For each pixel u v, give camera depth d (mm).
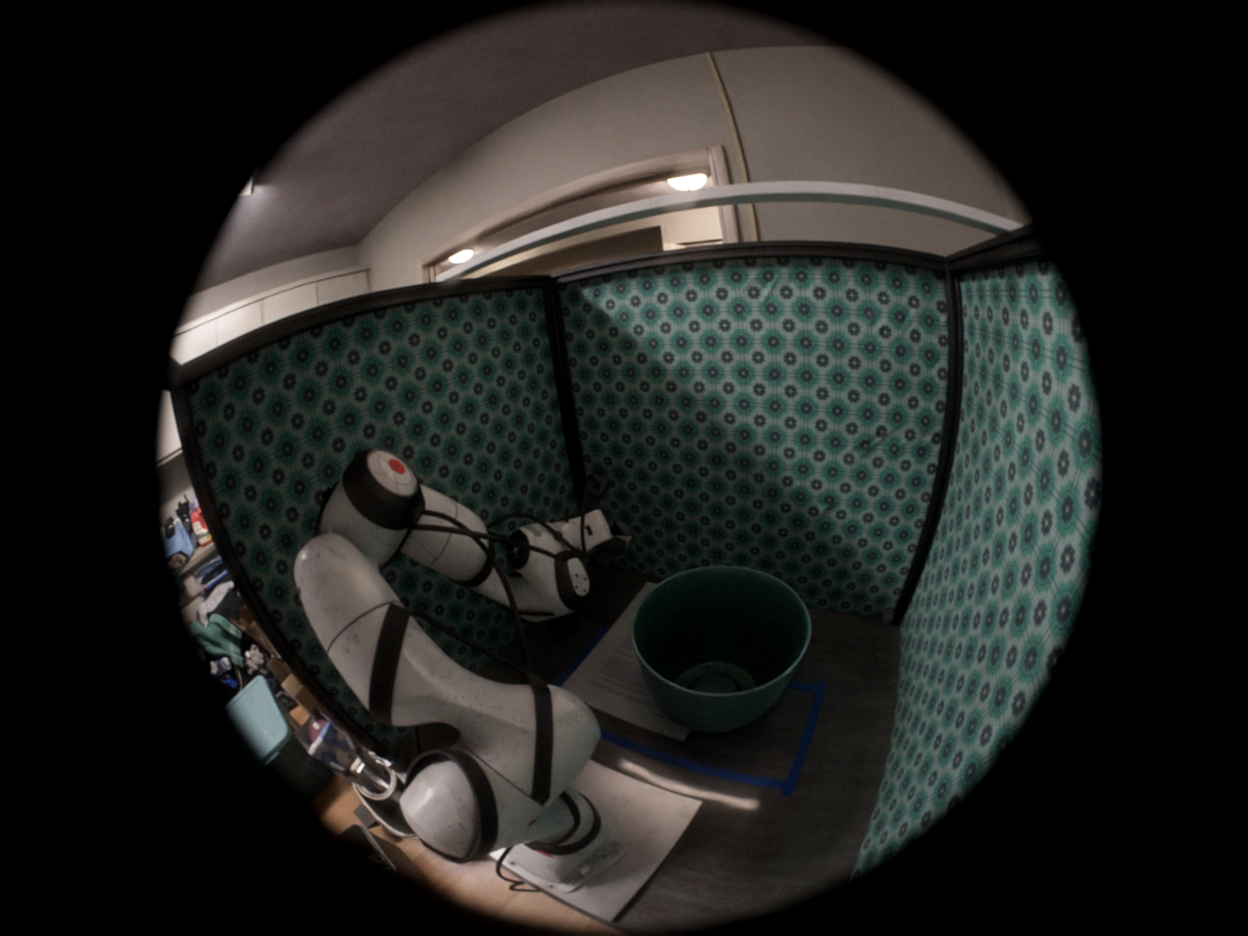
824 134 731
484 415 743
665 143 1019
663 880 266
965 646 297
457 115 969
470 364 693
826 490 715
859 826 263
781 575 846
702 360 748
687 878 264
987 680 196
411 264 1921
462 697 250
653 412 854
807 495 742
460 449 699
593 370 889
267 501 347
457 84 698
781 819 347
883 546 683
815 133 746
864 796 323
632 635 559
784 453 735
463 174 1463
